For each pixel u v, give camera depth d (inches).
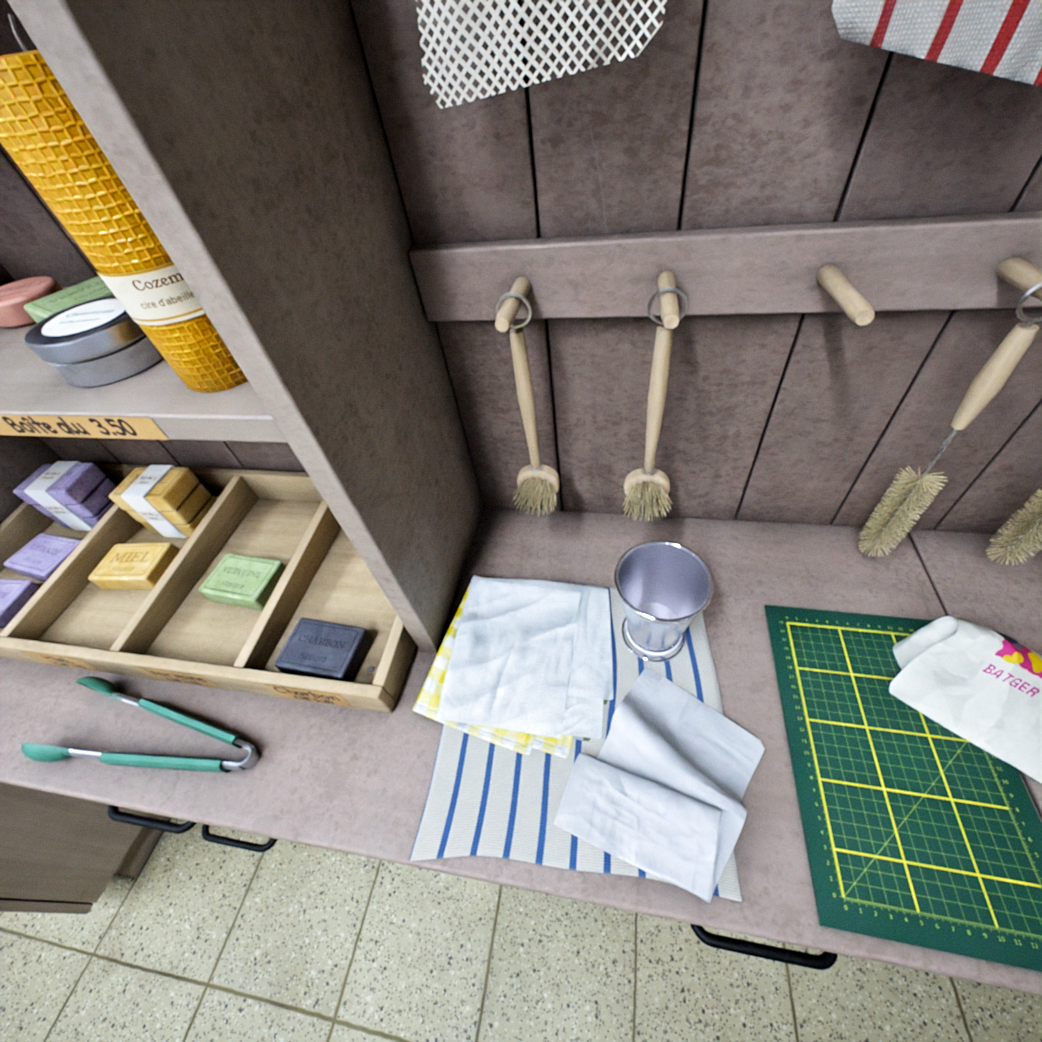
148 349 13.71
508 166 14.10
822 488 21.45
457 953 39.58
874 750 16.50
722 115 12.48
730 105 12.31
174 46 7.64
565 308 16.36
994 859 14.27
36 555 25.37
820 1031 34.70
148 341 13.69
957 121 11.85
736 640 19.79
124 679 21.54
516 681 19.04
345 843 16.38
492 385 20.13
